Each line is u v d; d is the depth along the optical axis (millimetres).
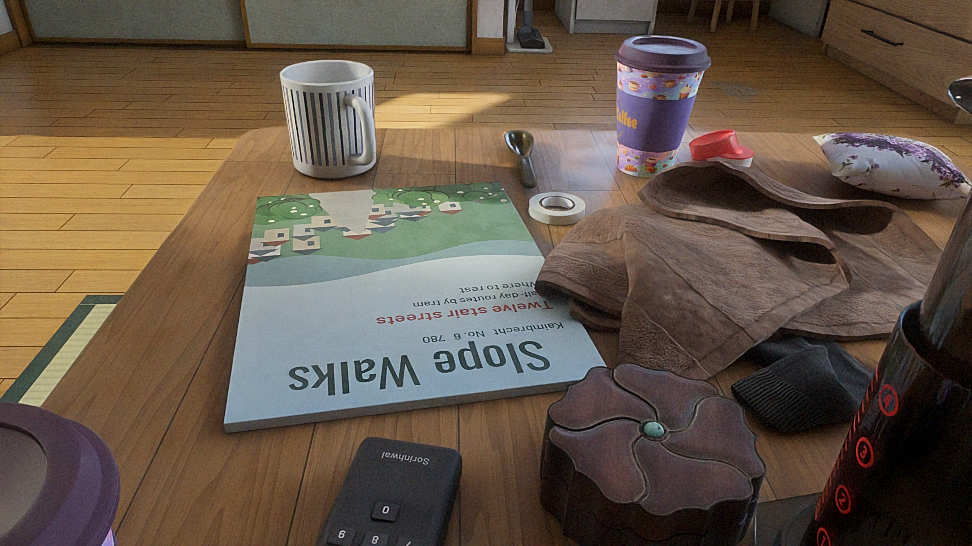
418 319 427
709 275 447
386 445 319
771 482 330
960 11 2029
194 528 299
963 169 682
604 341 423
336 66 640
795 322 426
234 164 648
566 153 693
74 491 171
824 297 447
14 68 2350
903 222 529
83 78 2269
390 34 2640
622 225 470
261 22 2600
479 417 363
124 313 436
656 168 638
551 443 292
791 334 424
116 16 2608
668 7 3492
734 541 281
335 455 338
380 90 2237
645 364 392
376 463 309
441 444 346
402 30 2633
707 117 2079
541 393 381
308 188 606
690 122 2035
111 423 353
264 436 348
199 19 2624
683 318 409
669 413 308
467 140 718
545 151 697
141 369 390
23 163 1652
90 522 173
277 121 1953
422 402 365
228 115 1987
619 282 455
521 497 318
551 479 299
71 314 1117
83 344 1051
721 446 291
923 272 497
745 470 282
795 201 543
